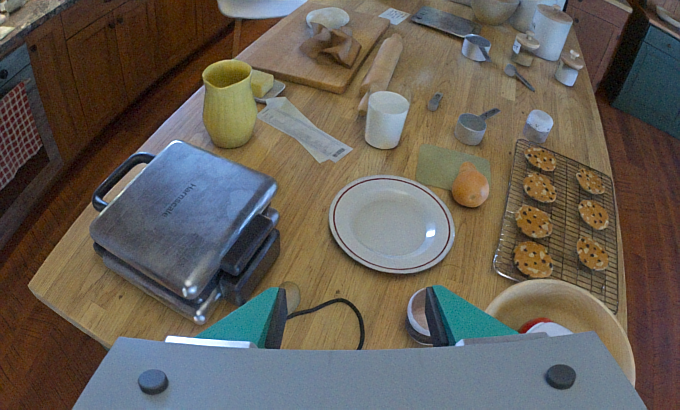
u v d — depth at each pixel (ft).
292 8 7.830
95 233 1.745
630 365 1.681
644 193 7.847
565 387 0.224
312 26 3.475
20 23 4.113
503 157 2.995
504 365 0.253
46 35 4.555
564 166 3.038
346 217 2.382
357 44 3.486
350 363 0.263
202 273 1.701
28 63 4.349
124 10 5.983
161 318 1.903
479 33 4.444
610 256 2.415
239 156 2.687
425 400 0.229
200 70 8.710
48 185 5.996
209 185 1.998
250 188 2.015
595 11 8.262
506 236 2.430
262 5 7.942
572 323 2.002
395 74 3.552
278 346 0.420
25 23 4.097
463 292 2.214
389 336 2.007
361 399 0.232
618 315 2.192
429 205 2.510
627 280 6.230
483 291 2.230
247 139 2.736
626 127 9.552
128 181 2.443
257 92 3.060
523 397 0.224
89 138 6.381
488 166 2.893
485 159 2.939
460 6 4.968
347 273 2.216
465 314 0.406
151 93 8.030
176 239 1.773
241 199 1.964
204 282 1.711
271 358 0.266
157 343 0.273
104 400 0.212
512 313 2.003
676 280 6.335
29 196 5.202
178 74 8.555
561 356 0.254
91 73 5.858
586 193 2.870
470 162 2.738
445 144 3.000
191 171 2.045
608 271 2.339
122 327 1.830
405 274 2.251
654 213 7.470
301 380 0.247
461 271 2.302
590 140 3.347
